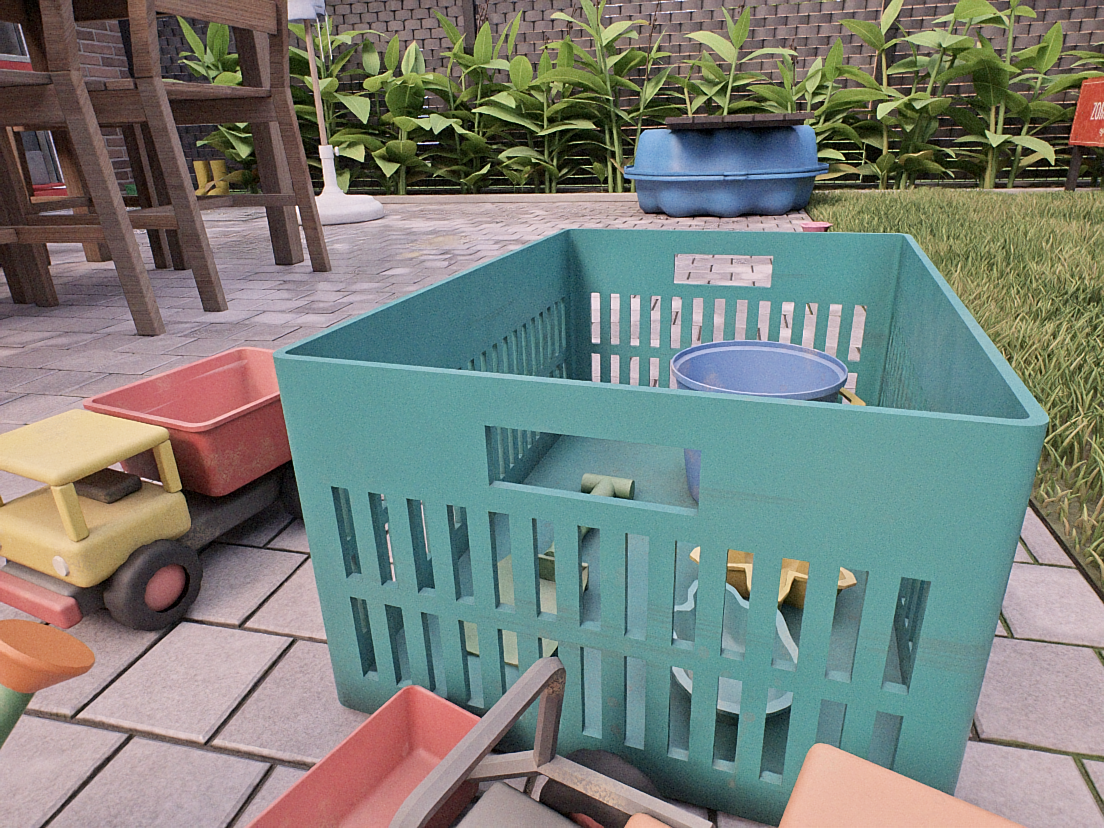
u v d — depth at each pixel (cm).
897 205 260.9
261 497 62.2
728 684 44.0
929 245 173.7
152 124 134.6
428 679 40.1
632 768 32.1
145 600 50.2
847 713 31.5
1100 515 60.1
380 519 46.3
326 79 345.6
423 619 38.7
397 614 49.6
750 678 32.6
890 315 68.5
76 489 52.0
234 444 55.7
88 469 46.6
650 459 74.6
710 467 29.3
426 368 32.8
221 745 42.3
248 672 47.6
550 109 338.9
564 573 34.0
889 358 66.6
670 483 69.5
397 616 49.6
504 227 261.4
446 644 38.6
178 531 53.3
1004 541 26.5
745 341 69.3
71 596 48.2
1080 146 281.0
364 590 39.2
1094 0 303.5
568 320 79.4
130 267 126.5
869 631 29.6
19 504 51.6
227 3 148.0
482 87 354.6
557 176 356.2
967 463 25.8
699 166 258.5
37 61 193.2
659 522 31.1
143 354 119.6
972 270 146.5
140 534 50.4
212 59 377.5
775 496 28.8
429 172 379.6
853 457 27.2
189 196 139.1
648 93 335.4
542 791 33.3
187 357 117.2
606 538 32.4
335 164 389.2
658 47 350.2
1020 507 26.0
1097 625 49.4
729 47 326.4
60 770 40.7
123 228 124.0
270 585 56.8
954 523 26.8
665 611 32.8
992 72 285.2
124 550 49.5
